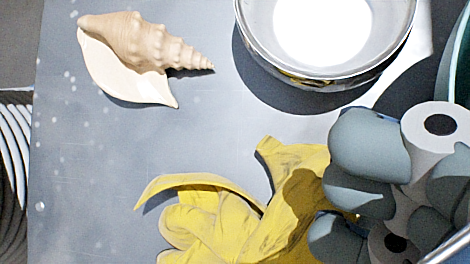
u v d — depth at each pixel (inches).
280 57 10.92
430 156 4.10
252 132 11.22
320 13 11.01
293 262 8.58
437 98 6.57
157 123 11.84
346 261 6.21
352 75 8.52
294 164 10.03
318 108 10.88
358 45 10.72
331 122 10.77
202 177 10.16
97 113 12.30
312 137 10.85
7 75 49.85
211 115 11.50
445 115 4.38
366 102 10.61
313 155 9.19
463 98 9.66
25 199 25.37
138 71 11.63
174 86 11.81
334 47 10.86
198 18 11.81
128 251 11.75
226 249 9.76
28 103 29.14
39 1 49.67
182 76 11.78
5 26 50.63
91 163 12.22
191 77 11.72
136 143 11.94
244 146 11.23
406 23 8.42
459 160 3.85
